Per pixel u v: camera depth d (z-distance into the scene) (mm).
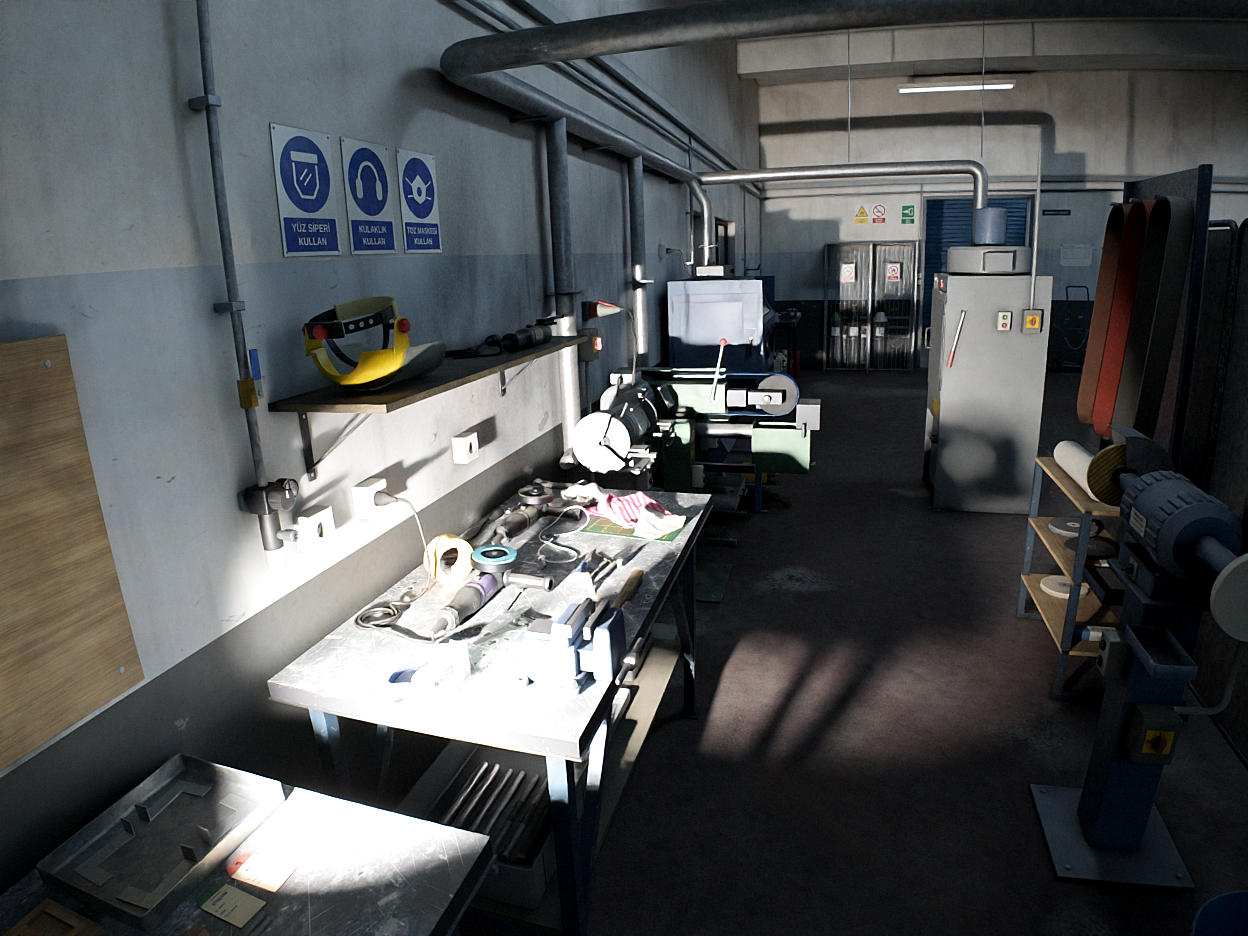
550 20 2698
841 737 2524
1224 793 2036
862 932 1739
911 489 5135
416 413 2041
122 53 1085
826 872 1942
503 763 2028
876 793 2235
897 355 10461
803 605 3522
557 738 1270
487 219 2396
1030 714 2554
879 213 10014
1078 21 6783
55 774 1030
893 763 2367
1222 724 1998
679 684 2917
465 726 1328
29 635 980
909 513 4669
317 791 1660
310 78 1535
